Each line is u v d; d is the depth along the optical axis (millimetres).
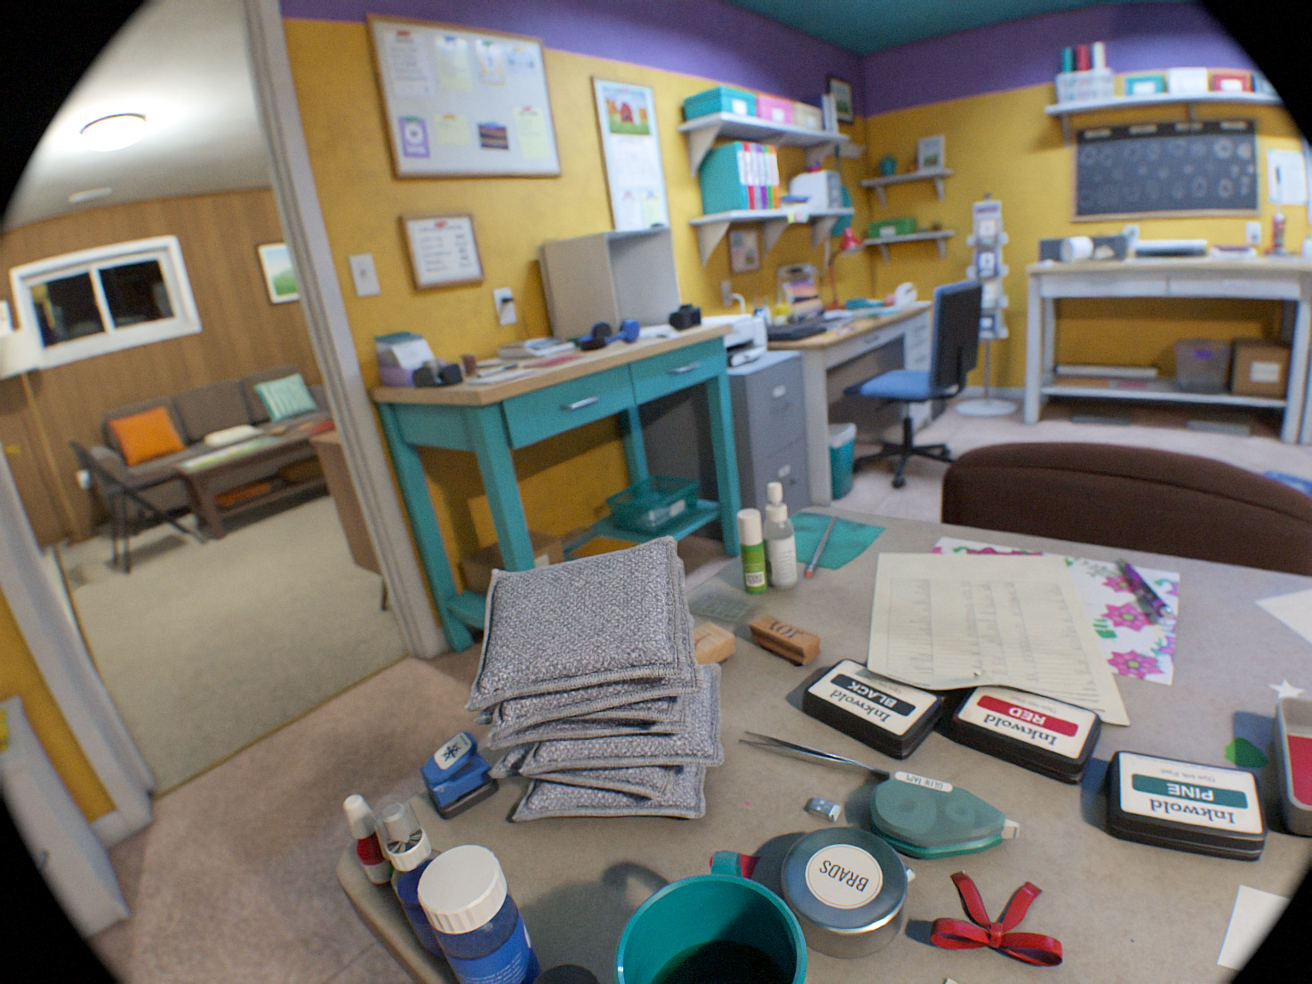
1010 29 3360
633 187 2535
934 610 647
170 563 3360
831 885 350
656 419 2658
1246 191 2920
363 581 2775
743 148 2711
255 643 2345
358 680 2016
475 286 2059
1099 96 3080
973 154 3770
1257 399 2885
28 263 3741
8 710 1138
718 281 3073
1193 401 3474
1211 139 2936
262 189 4978
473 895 295
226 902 1227
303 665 2151
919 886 368
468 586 2190
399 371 1726
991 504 999
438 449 2035
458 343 2040
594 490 2603
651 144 2578
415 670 2041
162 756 1727
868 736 483
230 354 5018
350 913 1195
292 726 1820
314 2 1513
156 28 1870
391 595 2049
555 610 409
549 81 2156
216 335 4910
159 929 1149
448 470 2073
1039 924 329
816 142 3432
